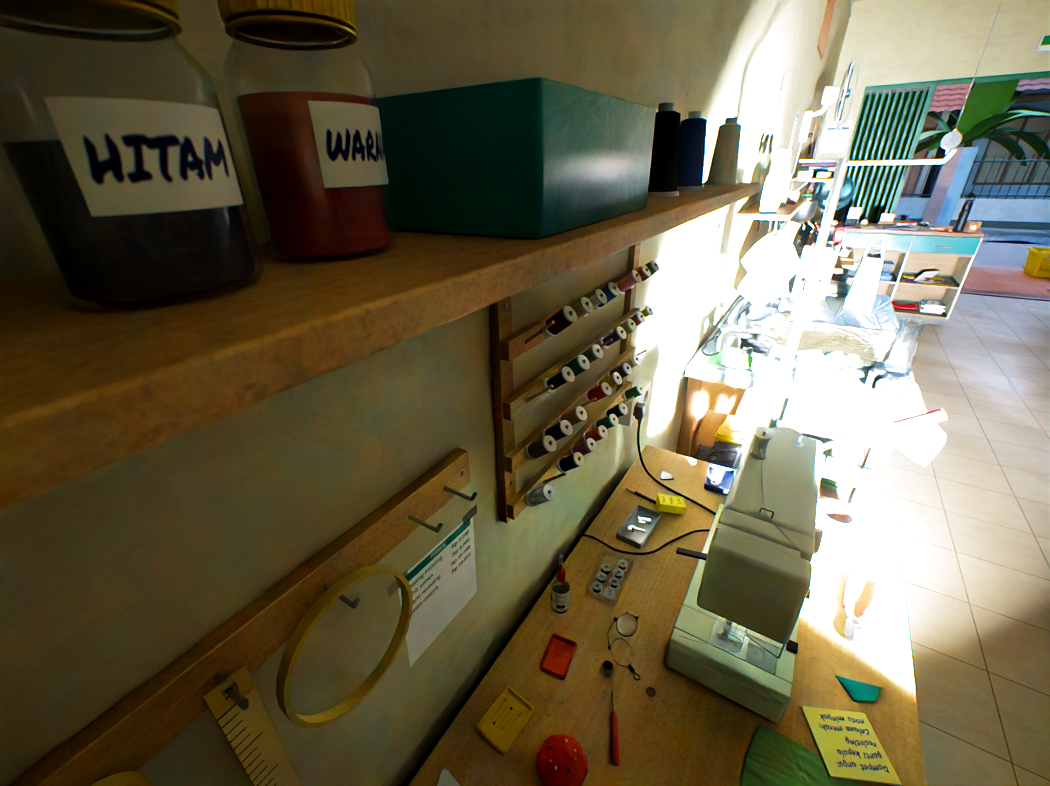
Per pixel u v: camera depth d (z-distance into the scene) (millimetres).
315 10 204
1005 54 4497
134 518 296
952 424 2793
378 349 177
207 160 166
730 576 610
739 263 2292
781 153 1755
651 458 1282
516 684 734
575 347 826
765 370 1601
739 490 708
